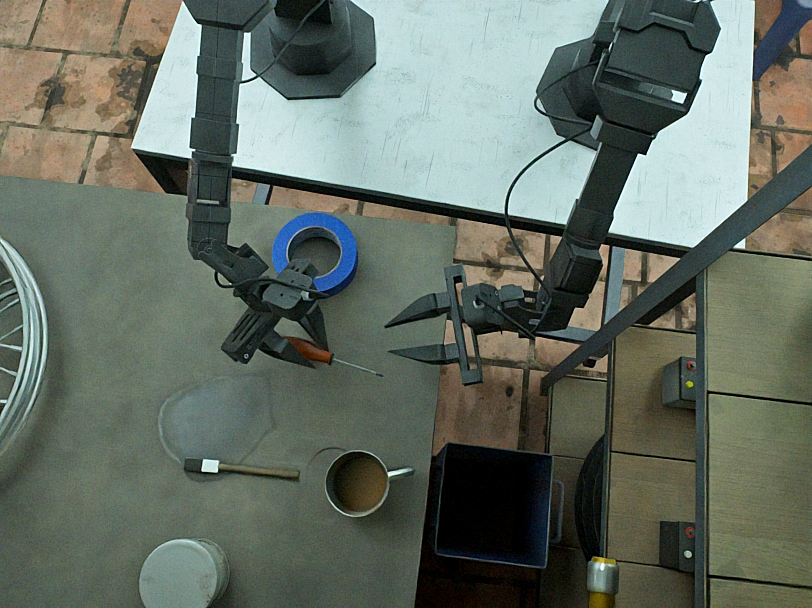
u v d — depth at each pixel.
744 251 0.829
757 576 0.720
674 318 1.840
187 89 1.070
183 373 0.941
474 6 1.119
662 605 1.061
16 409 0.884
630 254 1.893
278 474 0.893
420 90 1.072
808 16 1.834
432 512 1.555
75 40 2.087
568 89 1.045
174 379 0.939
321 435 0.918
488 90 1.073
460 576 1.650
